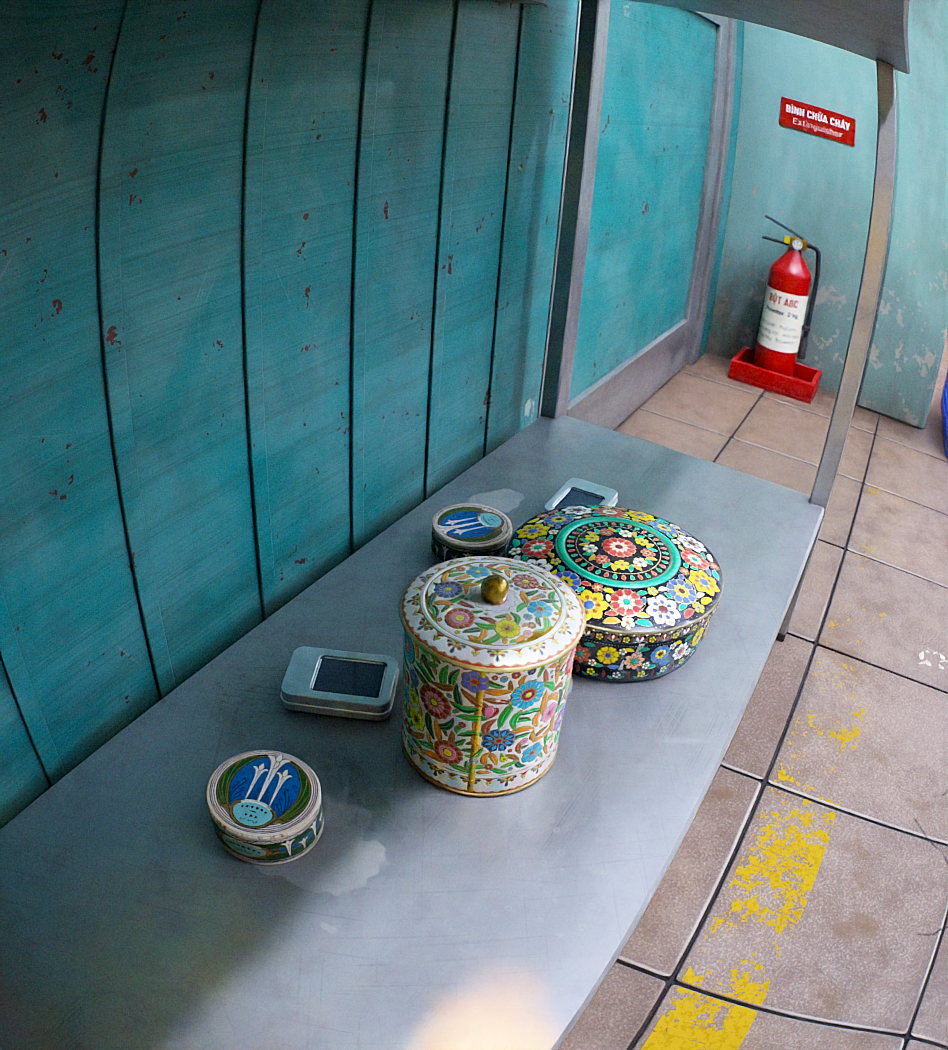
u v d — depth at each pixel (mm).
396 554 845
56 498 529
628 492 990
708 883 769
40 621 545
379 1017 424
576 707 675
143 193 499
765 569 870
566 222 1011
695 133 1575
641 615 673
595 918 501
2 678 519
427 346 913
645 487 1004
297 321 706
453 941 480
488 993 447
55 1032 345
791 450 1663
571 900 513
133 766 573
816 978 651
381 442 897
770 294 1865
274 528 778
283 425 739
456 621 543
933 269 1657
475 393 1053
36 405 486
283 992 430
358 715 642
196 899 481
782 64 1641
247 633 791
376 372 843
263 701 651
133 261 519
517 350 1119
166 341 578
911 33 1317
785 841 814
